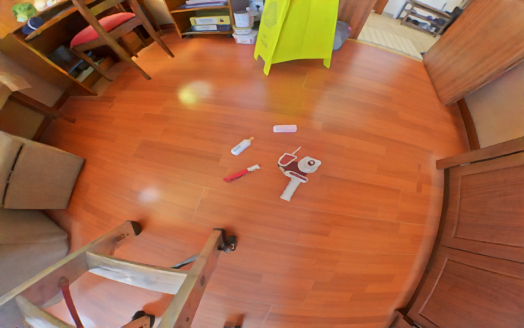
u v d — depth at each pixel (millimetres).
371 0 597
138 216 626
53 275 187
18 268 225
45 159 471
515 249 178
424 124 761
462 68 580
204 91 826
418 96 829
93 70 837
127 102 826
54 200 535
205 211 637
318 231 608
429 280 418
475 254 307
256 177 679
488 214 332
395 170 680
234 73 868
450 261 388
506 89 421
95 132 767
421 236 577
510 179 284
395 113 779
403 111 785
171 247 587
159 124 766
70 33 564
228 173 685
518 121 384
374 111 780
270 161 699
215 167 694
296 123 755
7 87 295
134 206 640
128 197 652
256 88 825
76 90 791
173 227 615
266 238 603
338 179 672
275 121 759
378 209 628
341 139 729
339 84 838
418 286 483
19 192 353
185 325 185
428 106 805
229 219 627
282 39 613
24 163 372
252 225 620
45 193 485
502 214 278
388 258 555
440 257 444
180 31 946
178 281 307
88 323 372
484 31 318
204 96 815
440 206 617
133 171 691
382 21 1254
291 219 625
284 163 634
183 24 919
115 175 685
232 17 785
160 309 478
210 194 659
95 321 390
